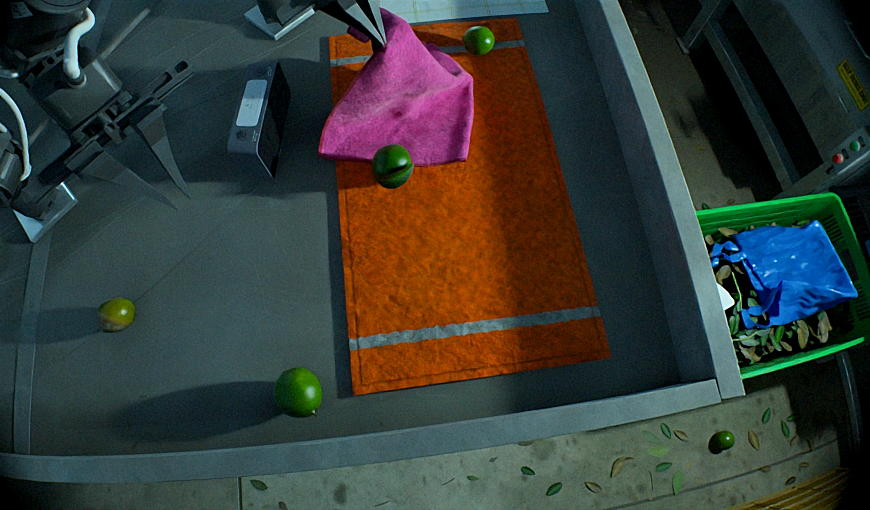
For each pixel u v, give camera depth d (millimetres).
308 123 642
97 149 304
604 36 642
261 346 524
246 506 1068
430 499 1079
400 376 507
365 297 541
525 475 1099
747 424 1133
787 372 1182
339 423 493
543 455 1117
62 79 230
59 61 273
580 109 652
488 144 623
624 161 619
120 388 503
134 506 1057
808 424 1124
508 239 570
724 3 1396
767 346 1017
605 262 563
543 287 546
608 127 640
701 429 1132
